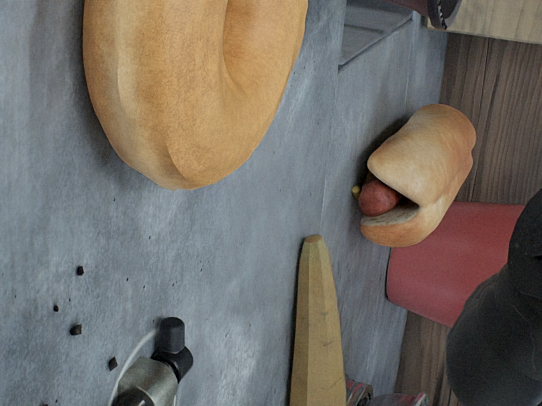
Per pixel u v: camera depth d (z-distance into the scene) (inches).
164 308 14.34
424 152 22.80
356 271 25.50
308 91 18.57
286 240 19.22
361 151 23.37
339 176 21.96
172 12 9.80
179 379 14.09
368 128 23.55
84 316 12.06
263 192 17.37
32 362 11.08
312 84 18.71
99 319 12.46
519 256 3.43
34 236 10.60
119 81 10.04
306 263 19.93
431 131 23.69
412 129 23.84
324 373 20.75
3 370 10.52
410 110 27.64
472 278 27.71
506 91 30.86
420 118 24.67
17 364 10.77
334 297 20.31
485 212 28.60
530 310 3.36
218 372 17.12
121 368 13.37
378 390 32.29
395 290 29.15
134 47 9.89
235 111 11.35
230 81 11.44
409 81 26.75
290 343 21.03
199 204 14.77
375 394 31.93
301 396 21.12
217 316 16.49
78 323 11.95
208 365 16.57
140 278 13.37
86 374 12.41
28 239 10.50
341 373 21.07
